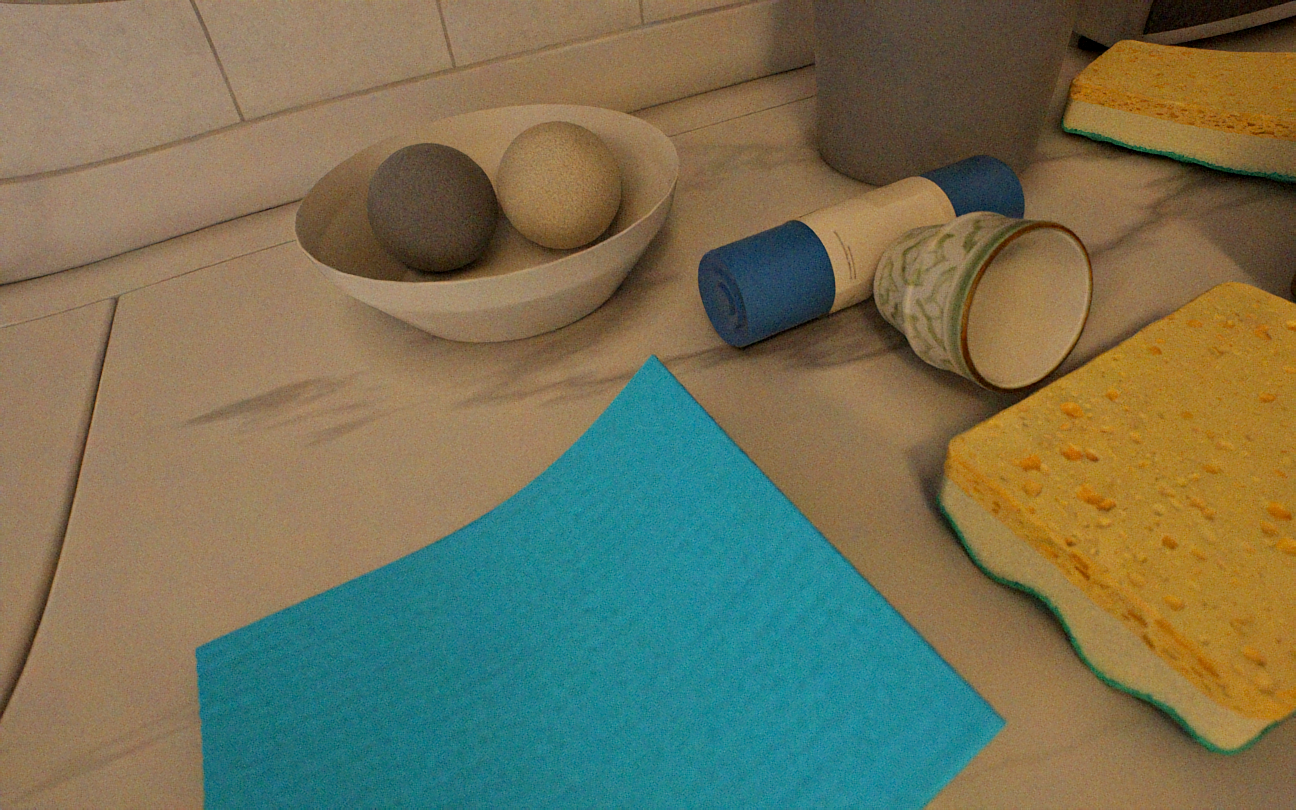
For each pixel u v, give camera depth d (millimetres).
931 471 291
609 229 452
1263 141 420
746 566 228
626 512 263
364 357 381
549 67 551
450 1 514
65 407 373
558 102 568
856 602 204
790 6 604
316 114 502
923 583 254
